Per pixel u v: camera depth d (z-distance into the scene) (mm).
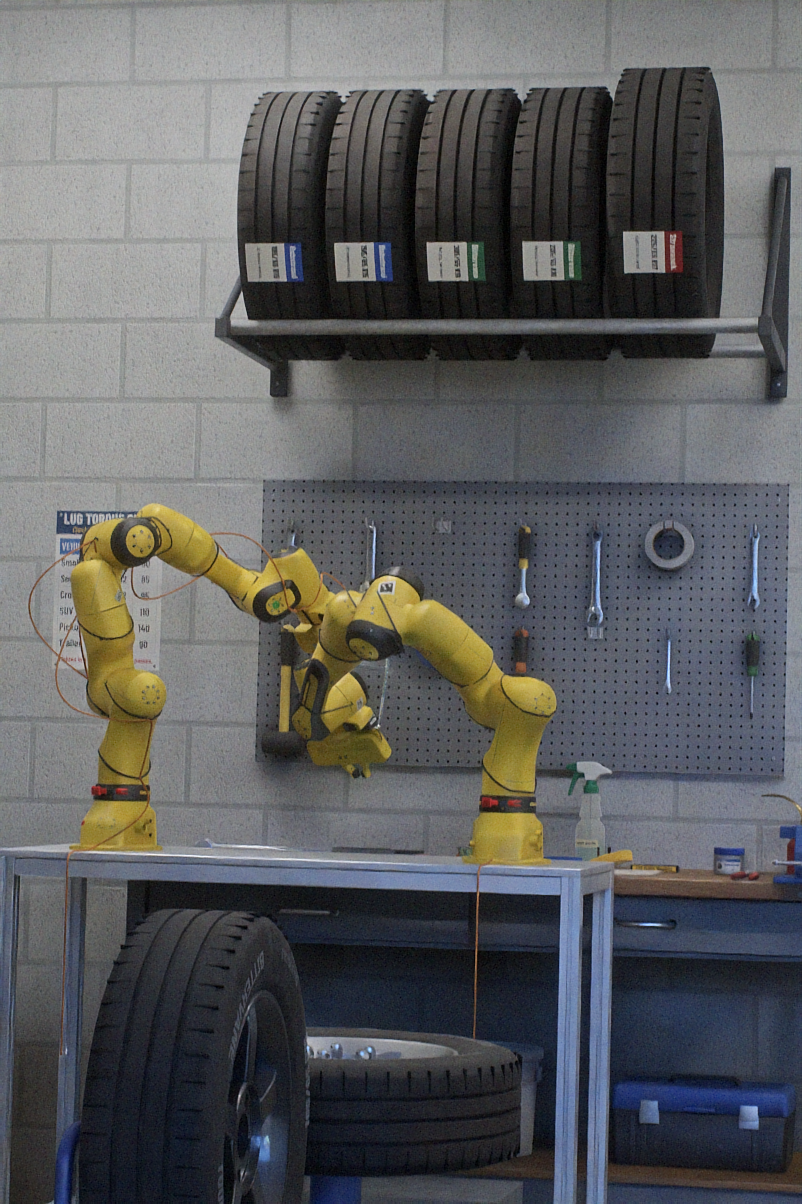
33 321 7178
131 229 7143
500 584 6884
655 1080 6436
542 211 6259
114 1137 3706
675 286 6260
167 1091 3706
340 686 6166
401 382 6987
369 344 6528
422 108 6536
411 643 5823
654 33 6921
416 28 7036
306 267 6388
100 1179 3701
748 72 6871
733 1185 6130
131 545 6014
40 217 7191
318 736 6141
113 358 7131
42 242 7186
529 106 6381
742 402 6824
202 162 7119
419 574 6924
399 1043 5049
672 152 6202
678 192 6186
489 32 7000
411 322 6412
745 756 6747
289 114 6469
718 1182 6136
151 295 7123
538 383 6922
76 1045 6292
